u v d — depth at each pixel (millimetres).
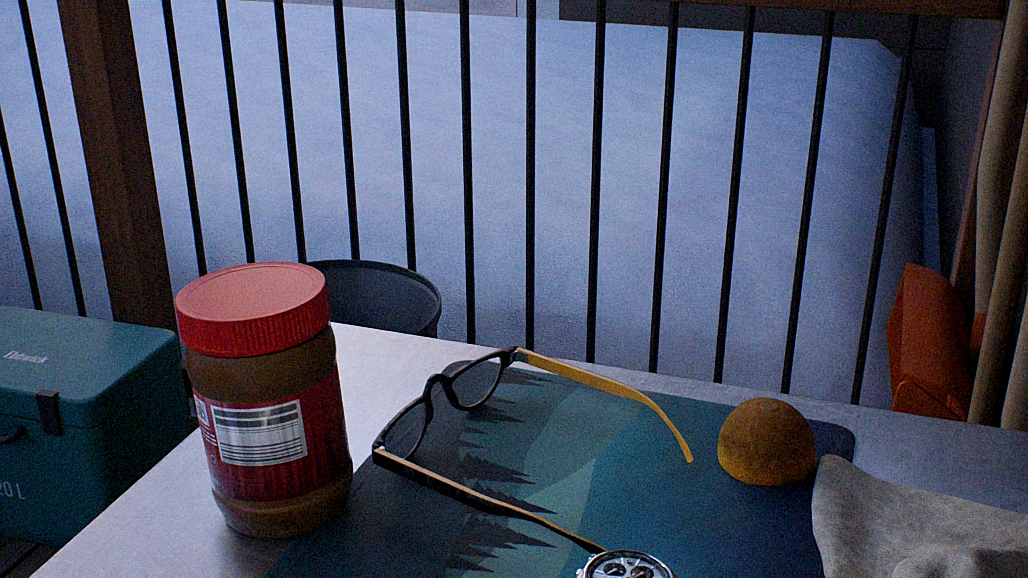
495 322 2184
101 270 2470
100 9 1936
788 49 3835
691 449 628
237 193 2512
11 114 3108
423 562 537
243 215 2053
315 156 2740
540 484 597
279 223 2399
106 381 1859
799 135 2887
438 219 2357
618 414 663
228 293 531
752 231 2264
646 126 2970
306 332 518
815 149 1650
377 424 659
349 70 3577
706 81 3422
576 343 2135
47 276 2517
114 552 550
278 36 1874
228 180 2575
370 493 590
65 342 1991
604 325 2115
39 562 1933
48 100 3247
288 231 2383
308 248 2348
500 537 555
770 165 2659
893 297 2230
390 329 1974
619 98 3239
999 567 485
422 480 562
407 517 570
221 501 552
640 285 2139
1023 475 608
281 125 2995
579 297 2153
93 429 1825
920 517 570
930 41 4277
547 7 4728
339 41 1840
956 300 1594
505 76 3493
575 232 2277
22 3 2025
